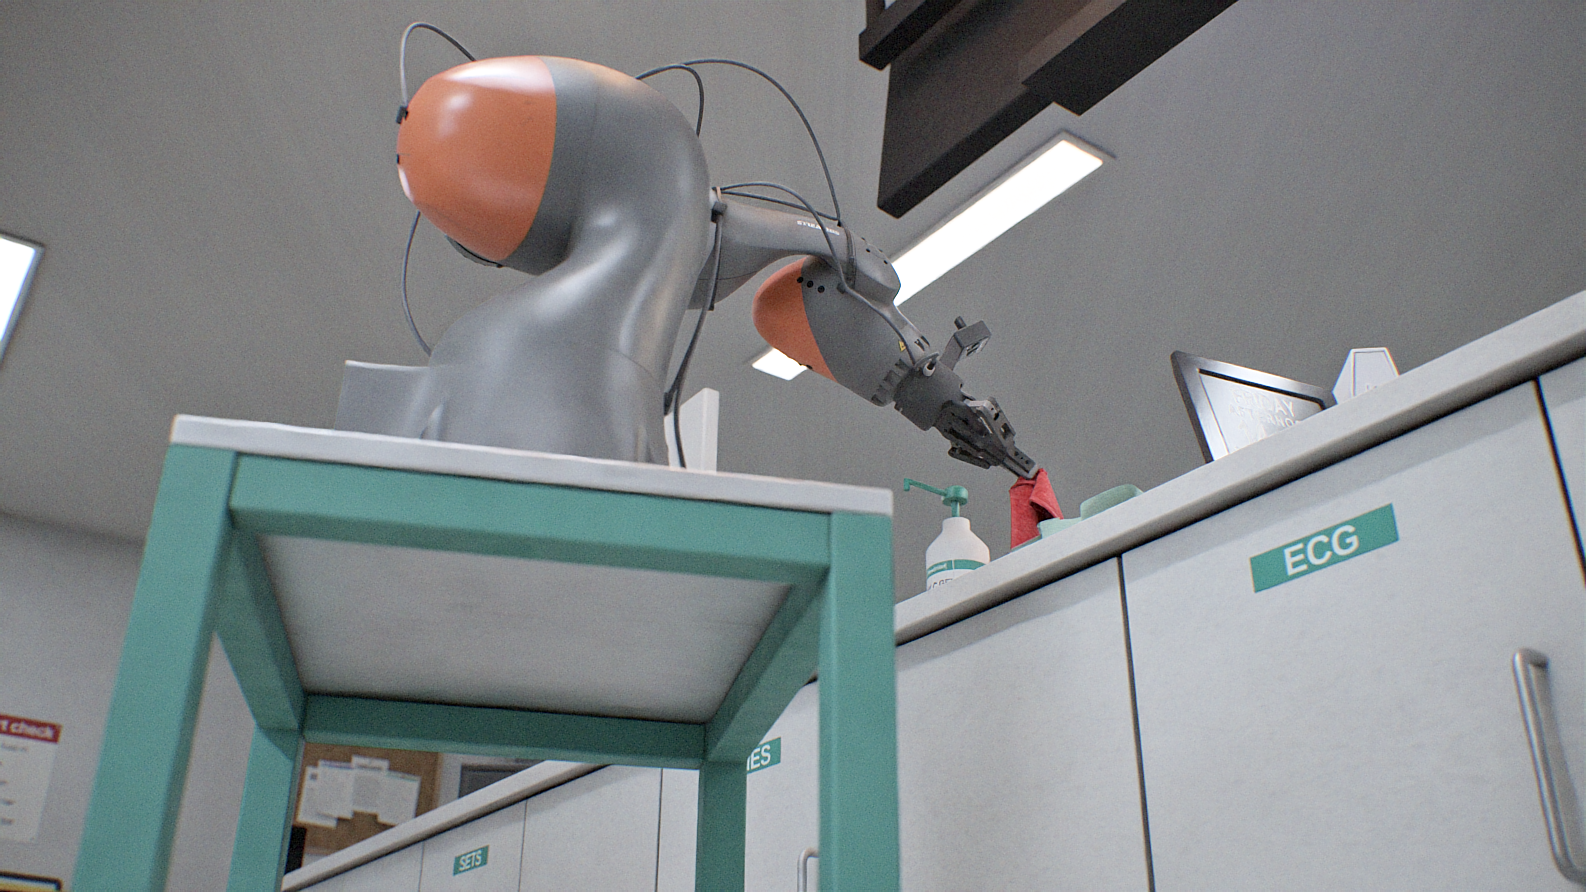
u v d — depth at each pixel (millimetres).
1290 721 1054
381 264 3653
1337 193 3333
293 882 2864
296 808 5314
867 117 3123
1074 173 3261
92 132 3186
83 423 4461
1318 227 3455
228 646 892
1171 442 4480
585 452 898
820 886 706
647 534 745
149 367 4139
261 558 829
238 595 811
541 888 1987
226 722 5295
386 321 3900
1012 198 3349
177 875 4990
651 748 1118
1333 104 3055
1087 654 1247
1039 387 4180
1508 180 3274
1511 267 3589
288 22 2875
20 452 4653
